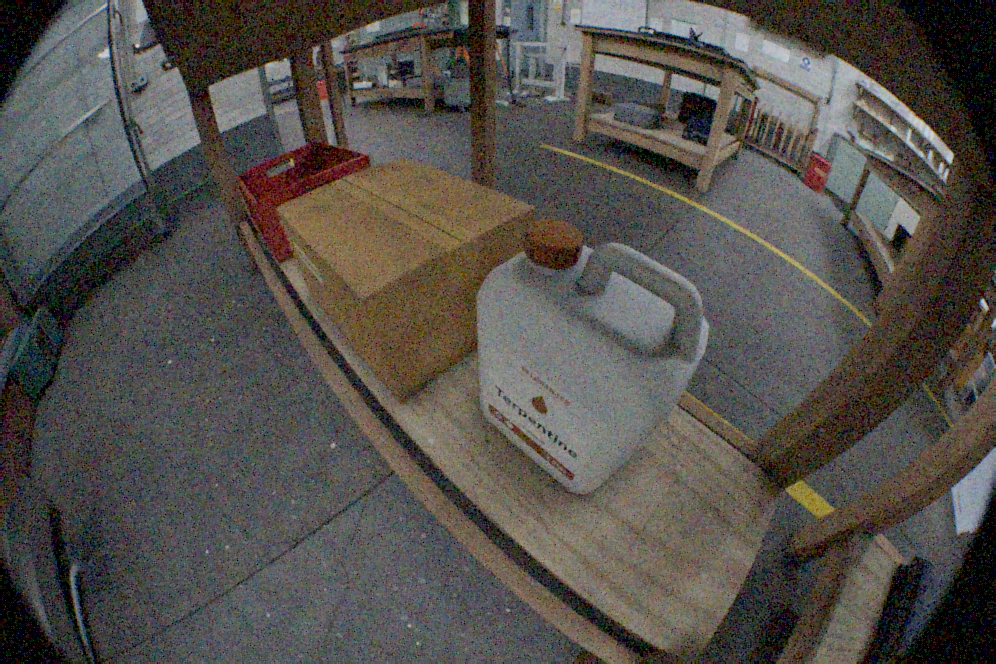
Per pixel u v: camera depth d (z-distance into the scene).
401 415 0.435
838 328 0.826
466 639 0.379
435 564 0.472
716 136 1.288
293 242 0.465
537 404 0.295
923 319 0.100
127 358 0.755
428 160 1.716
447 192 0.449
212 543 0.435
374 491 0.561
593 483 0.309
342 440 0.630
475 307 0.447
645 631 0.232
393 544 0.494
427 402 0.449
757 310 0.886
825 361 0.723
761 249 1.168
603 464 0.269
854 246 1.431
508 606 0.421
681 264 1.041
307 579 0.429
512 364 0.289
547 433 0.312
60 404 0.554
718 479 0.349
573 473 0.319
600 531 0.325
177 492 0.492
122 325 0.877
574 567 0.298
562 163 1.679
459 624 0.398
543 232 0.254
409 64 4.004
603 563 0.298
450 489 0.569
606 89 4.539
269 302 0.925
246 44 0.272
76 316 0.954
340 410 0.678
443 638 0.379
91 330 0.863
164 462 0.535
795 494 0.473
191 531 0.439
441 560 0.478
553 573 0.297
